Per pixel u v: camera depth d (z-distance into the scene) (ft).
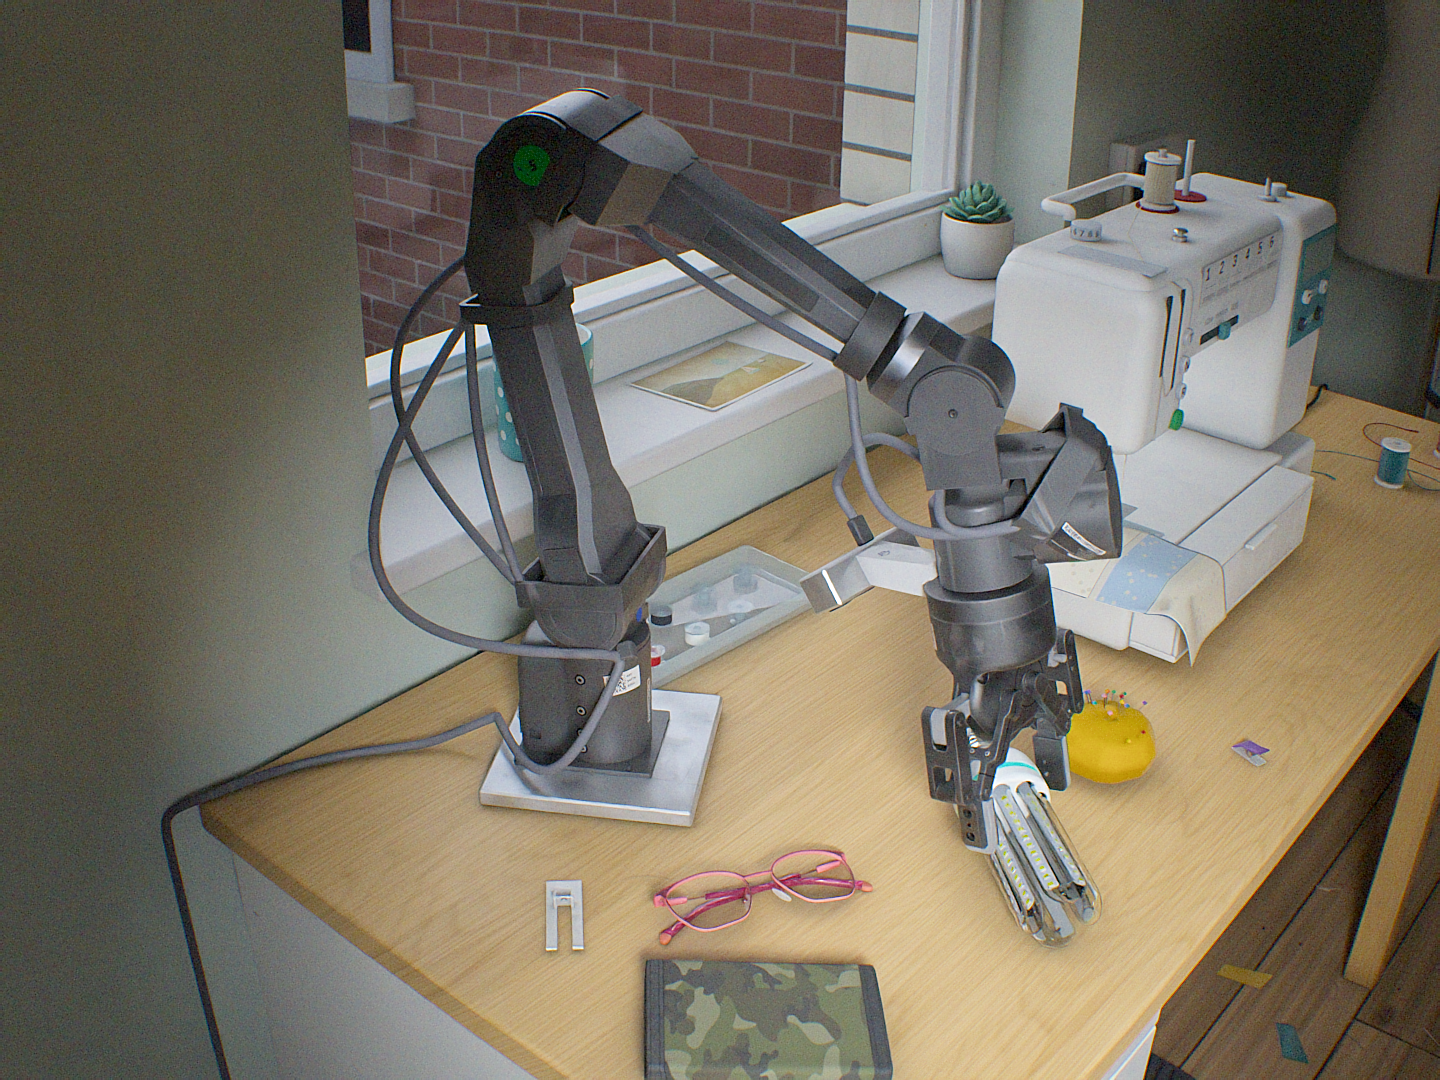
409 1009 3.133
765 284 2.834
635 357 4.668
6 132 2.602
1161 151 4.114
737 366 4.720
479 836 3.255
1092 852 3.226
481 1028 2.807
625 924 3.017
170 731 3.332
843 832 3.289
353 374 3.435
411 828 3.272
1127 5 5.713
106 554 3.065
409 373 4.058
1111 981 2.870
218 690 3.407
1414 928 6.501
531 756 3.427
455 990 2.837
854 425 2.966
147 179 2.868
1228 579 3.967
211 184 2.986
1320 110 7.746
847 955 2.944
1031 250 3.782
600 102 2.924
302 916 3.324
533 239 2.876
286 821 3.278
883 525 4.587
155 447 3.082
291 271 3.211
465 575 3.921
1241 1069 5.788
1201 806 3.366
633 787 3.354
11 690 2.975
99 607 3.089
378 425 3.969
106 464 3.001
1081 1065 2.675
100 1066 3.435
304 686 3.608
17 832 3.079
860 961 2.929
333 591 3.590
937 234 5.770
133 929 3.405
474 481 3.973
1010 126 5.834
